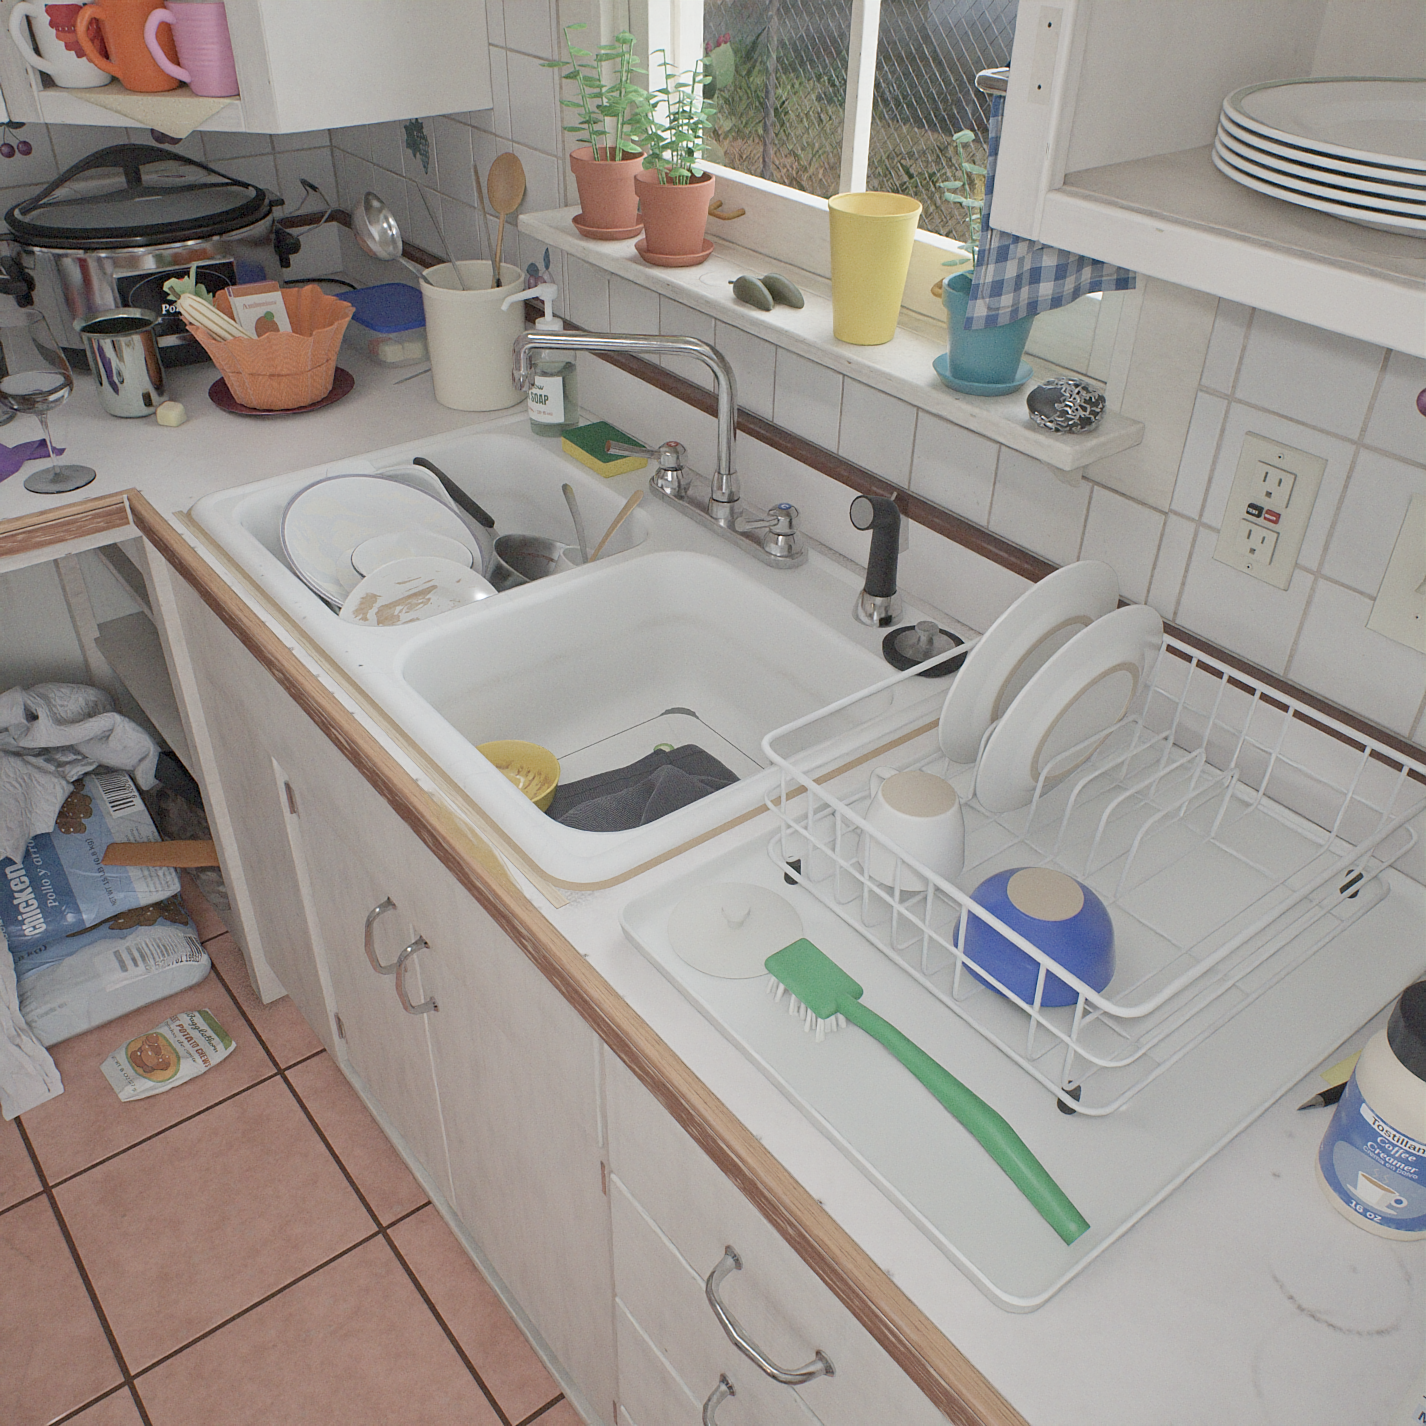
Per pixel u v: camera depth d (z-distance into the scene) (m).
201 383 1.874
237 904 2.005
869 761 1.175
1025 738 0.973
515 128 1.754
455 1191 1.660
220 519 1.510
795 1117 0.859
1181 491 1.129
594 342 1.406
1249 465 1.063
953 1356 0.729
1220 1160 0.838
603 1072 1.064
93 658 2.332
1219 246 0.705
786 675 1.415
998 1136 0.797
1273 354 1.020
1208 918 1.011
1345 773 1.075
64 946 2.077
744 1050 0.885
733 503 1.499
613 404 1.761
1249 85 0.805
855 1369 0.833
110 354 1.704
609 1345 1.359
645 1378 1.190
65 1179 1.862
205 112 1.621
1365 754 0.999
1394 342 0.650
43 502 1.560
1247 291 0.701
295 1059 2.042
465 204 1.932
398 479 1.646
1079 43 0.741
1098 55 0.786
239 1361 1.652
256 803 1.738
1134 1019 0.926
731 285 1.429
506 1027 1.214
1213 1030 0.889
